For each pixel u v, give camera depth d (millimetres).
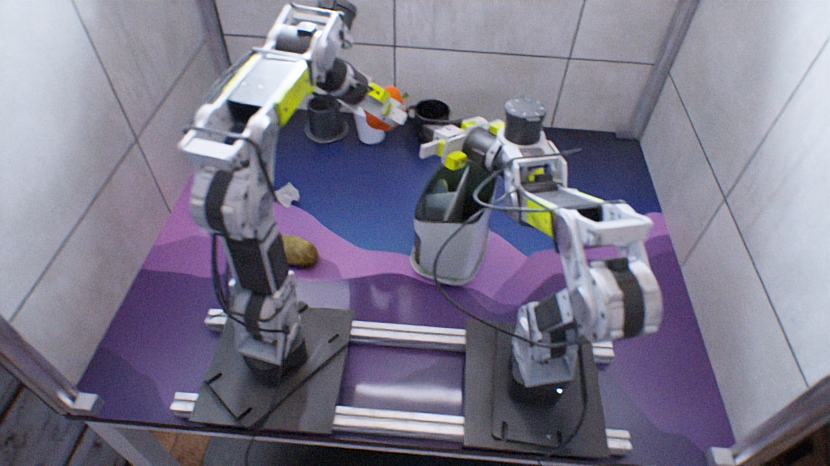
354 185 1256
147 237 1091
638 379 945
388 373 937
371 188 1251
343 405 895
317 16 753
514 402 861
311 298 1037
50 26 781
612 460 849
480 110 1413
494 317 1022
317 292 1047
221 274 1069
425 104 1355
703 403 919
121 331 974
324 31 714
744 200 906
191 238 1129
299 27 700
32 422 1213
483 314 1026
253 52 687
